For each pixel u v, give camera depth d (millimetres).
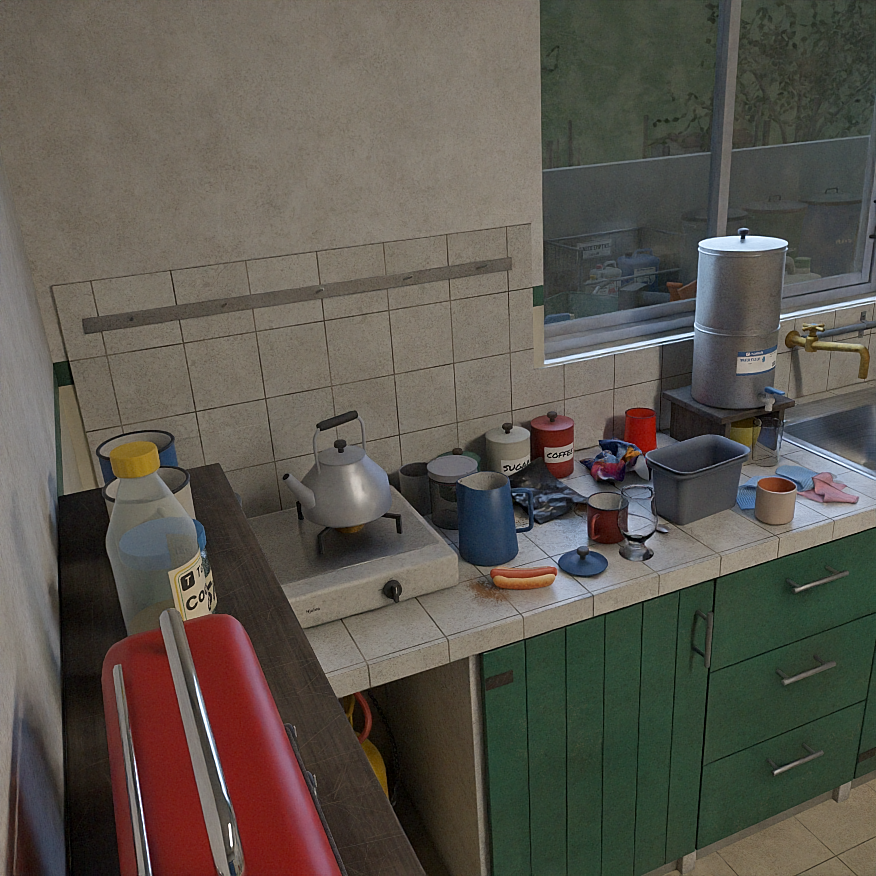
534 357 2110
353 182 1791
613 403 2241
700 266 2042
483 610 1586
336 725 642
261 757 398
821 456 2113
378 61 1731
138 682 455
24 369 1022
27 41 1487
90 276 1650
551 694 1667
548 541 1810
